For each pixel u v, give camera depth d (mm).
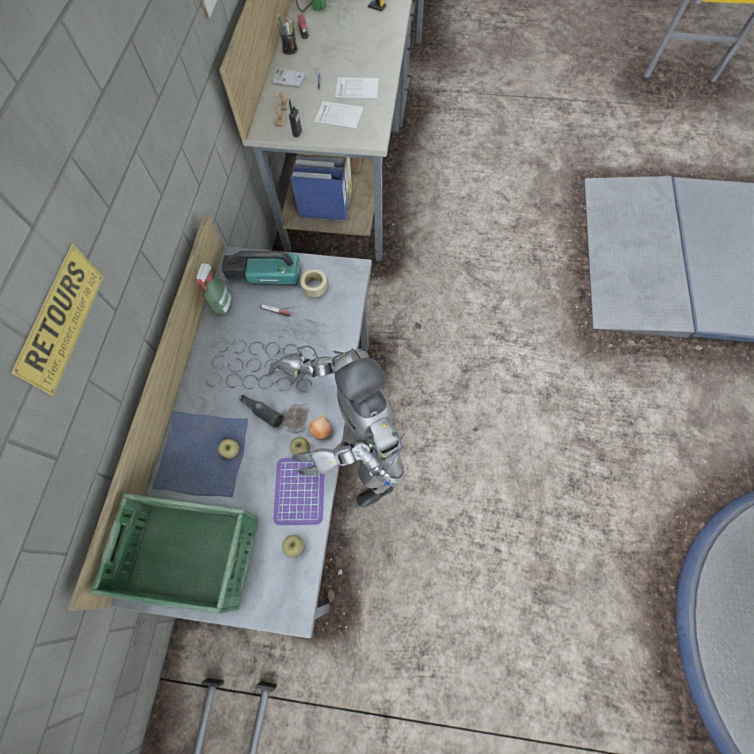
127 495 1520
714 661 2091
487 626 2233
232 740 2083
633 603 2255
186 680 2177
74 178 1311
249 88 2244
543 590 2287
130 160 1547
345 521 2437
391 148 3464
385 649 2206
